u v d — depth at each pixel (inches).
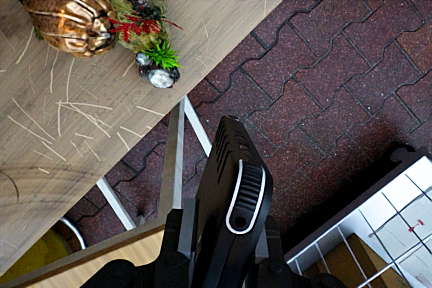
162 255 6.13
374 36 51.32
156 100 17.58
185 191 58.32
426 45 52.17
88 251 24.25
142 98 17.51
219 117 54.30
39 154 18.23
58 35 12.37
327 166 58.12
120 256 23.21
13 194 18.92
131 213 59.23
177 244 6.64
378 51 52.10
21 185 18.77
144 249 23.12
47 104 17.37
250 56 51.37
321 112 54.95
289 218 61.16
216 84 52.57
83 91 17.24
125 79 17.15
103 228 59.93
